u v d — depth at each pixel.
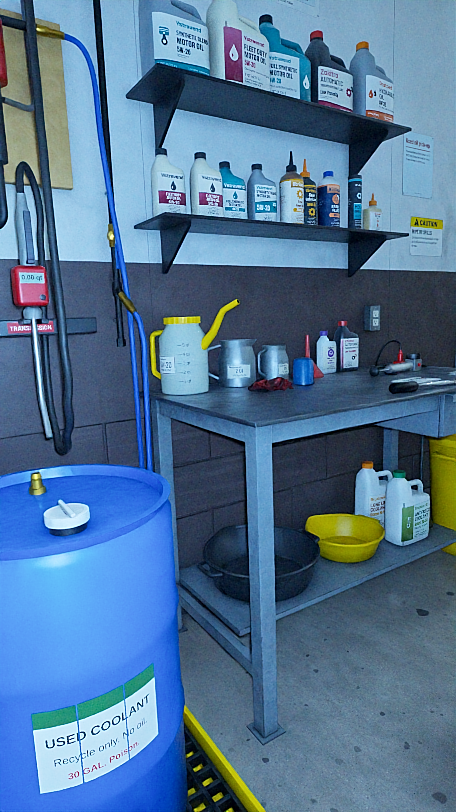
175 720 1.024
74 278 1.610
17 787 0.842
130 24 1.604
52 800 0.850
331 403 1.422
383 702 1.517
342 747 1.365
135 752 0.912
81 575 0.809
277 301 2.054
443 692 1.548
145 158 1.685
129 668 0.885
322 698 1.541
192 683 1.624
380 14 2.156
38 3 1.458
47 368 1.350
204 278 1.861
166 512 0.989
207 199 1.639
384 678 1.616
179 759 1.050
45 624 0.799
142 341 1.511
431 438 2.388
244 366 1.795
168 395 1.679
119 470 1.196
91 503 1.024
